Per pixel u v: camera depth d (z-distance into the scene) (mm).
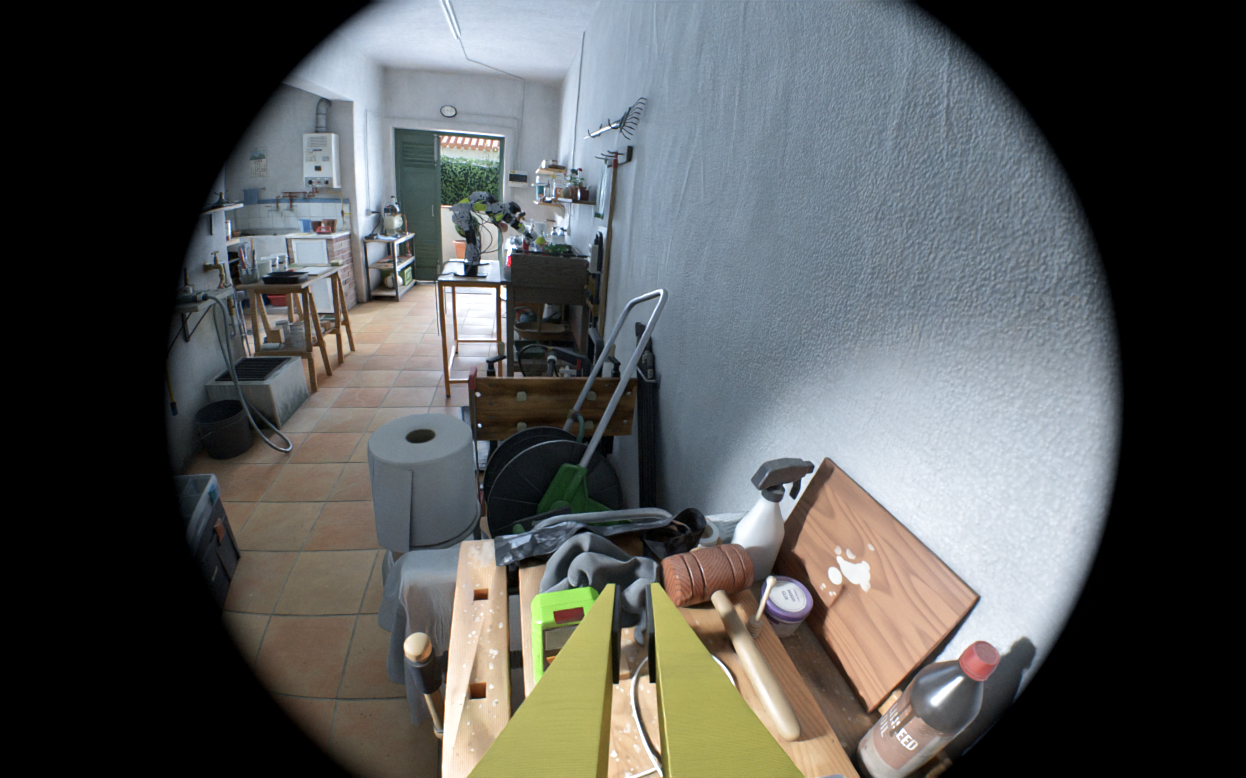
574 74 3964
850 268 636
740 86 930
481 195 3002
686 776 65
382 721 1034
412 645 469
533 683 459
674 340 1365
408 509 875
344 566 1501
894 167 538
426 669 481
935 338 494
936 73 449
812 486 688
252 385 2079
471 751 379
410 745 994
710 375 1109
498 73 4821
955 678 337
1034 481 377
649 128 1603
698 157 1173
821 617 606
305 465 1995
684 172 1273
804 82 709
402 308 4712
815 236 709
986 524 428
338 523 1692
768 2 786
